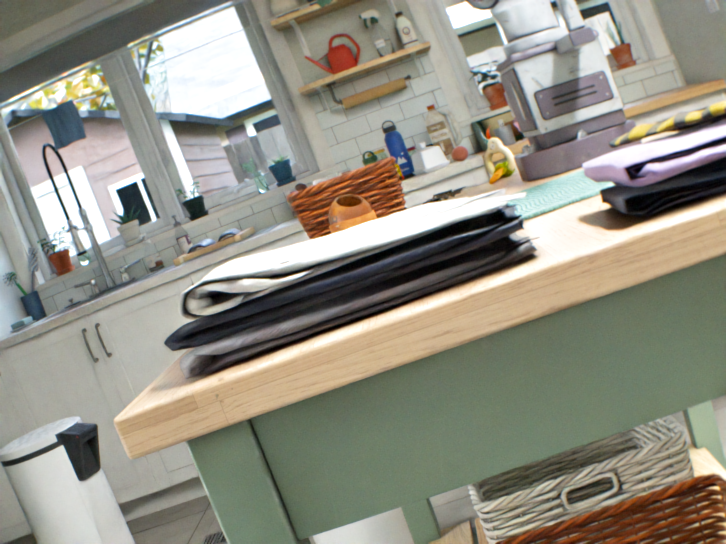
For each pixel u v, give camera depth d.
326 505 0.930
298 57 4.263
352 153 4.345
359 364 0.841
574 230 0.930
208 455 0.920
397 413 0.899
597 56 1.586
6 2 4.325
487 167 2.065
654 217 0.832
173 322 4.036
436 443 0.903
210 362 0.913
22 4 4.321
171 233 4.522
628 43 4.052
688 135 0.875
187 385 0.898
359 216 1.632
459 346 0.877
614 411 0.875
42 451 3.256
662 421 1.729
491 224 0.914
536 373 0.875
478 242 0.839
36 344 4.119
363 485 0.921
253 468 0.918
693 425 2.109
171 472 4.199
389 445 0.908
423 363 0.885
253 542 0.937
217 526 3.794
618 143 0.935
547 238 0.943
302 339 0.899
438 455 0.905
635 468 1.602
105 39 4.342
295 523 0.938
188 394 0.866
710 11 3.324
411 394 0.893
